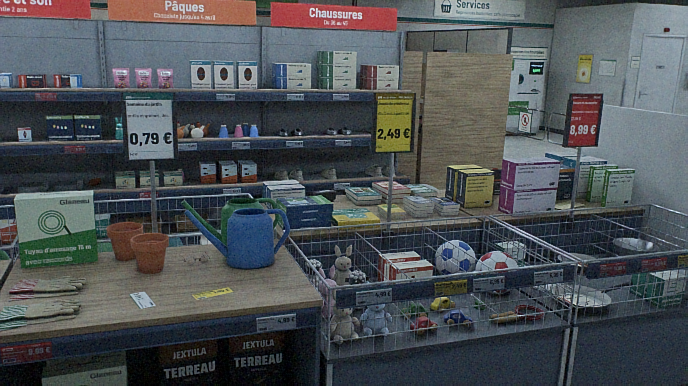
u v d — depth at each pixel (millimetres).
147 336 2094
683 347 3032
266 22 11303
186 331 2136
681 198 3612
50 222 2506
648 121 3814
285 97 5156
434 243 3342
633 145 3940
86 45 4821
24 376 2527
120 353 2473
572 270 2646
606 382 2914
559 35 13171
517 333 2641
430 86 5947
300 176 5367
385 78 5467
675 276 2942
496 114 6269
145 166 5196
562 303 2767
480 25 12747
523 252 3085
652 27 11393
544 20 13221
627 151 3991
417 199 3512
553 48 13382
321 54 5281
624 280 3281
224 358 3014
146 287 2353
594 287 3170
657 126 3750
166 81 4904
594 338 2816
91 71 4878
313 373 2401
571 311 2715
